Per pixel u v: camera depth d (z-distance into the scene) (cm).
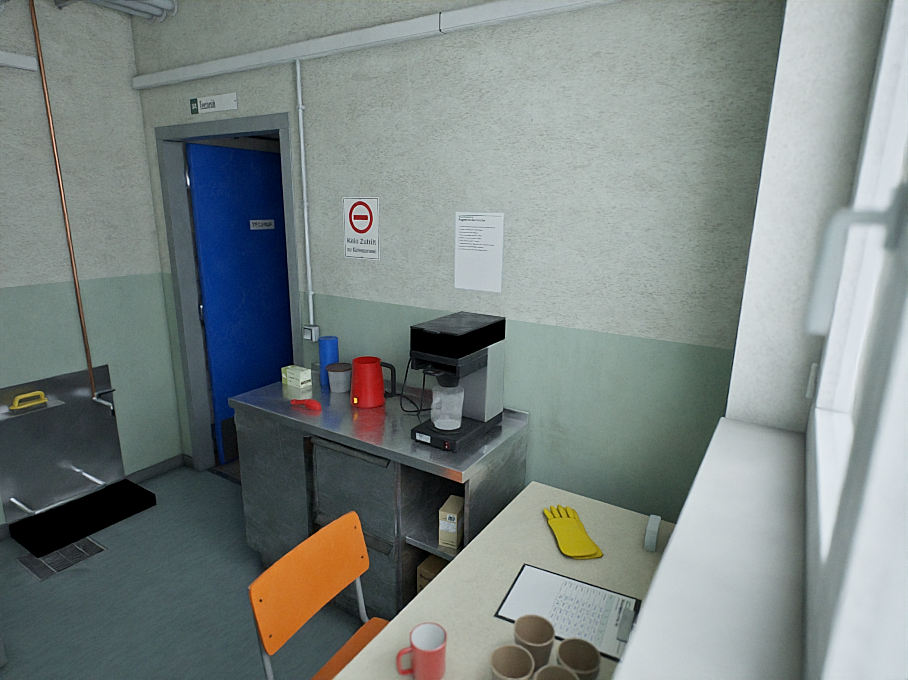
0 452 275.5
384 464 189.5
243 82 260.1
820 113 113.0
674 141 164.7
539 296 199.2
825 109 112.4
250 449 236.7
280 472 228.2
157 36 288.1
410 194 220.9
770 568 78.6
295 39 237.2
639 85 166.8
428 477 209.9
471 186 205.1
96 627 224.4
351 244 243.5
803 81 113.4
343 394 240.2
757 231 123.4
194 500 320.6
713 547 83.3
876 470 45.5
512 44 185.6
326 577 153.3
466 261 212.9
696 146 161.7
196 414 345.8
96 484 317.6
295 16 234.5
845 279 106.8
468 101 198.7
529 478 217.7
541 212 192.2
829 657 50.5
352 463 202.6
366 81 221.4
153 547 276.7
